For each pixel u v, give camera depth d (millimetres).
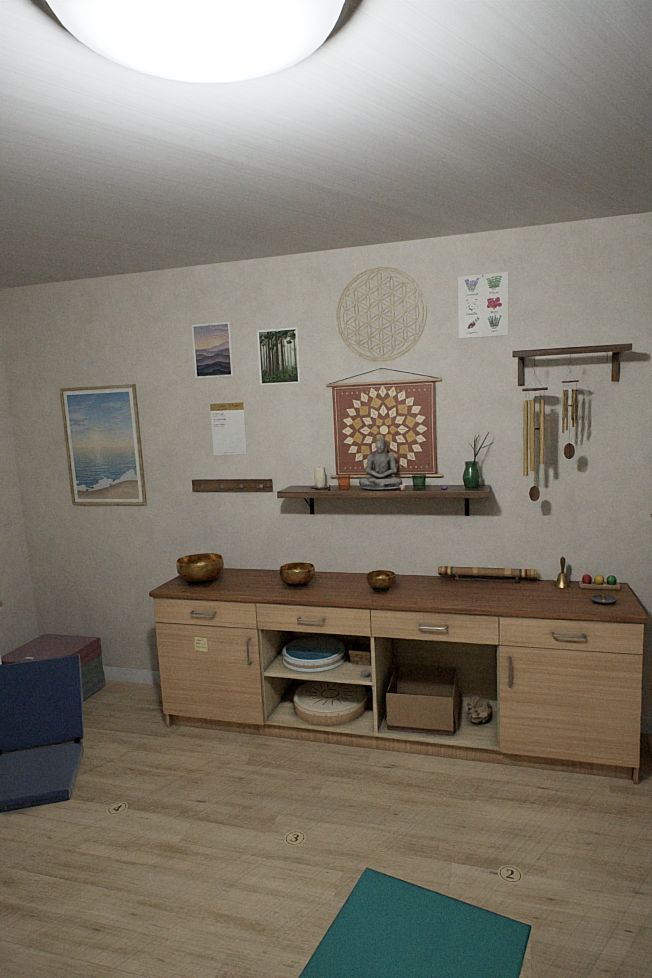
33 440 3938
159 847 2502
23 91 1486
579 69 1504
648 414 2922
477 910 2122
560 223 2898
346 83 1520
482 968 1908
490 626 2807
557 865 2311
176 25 1104
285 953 1996
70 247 2931
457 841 2458
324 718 3165
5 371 3913
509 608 2782
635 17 1302
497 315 3036
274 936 2062
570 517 3096
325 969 1929
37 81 1444
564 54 1433
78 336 3724
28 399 3898
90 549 3949
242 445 3530
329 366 3319
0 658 3335
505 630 2791
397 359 3211
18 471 4010
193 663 3291
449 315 3104
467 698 3383
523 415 2908
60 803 2812
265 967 1950
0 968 1990
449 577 3291
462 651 3352
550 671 2764
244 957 1989
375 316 3204
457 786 2801
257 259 3336
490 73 1504
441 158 2034
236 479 3558
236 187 2218
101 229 2660
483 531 3229
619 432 2970
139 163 1959
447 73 1494
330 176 2152
